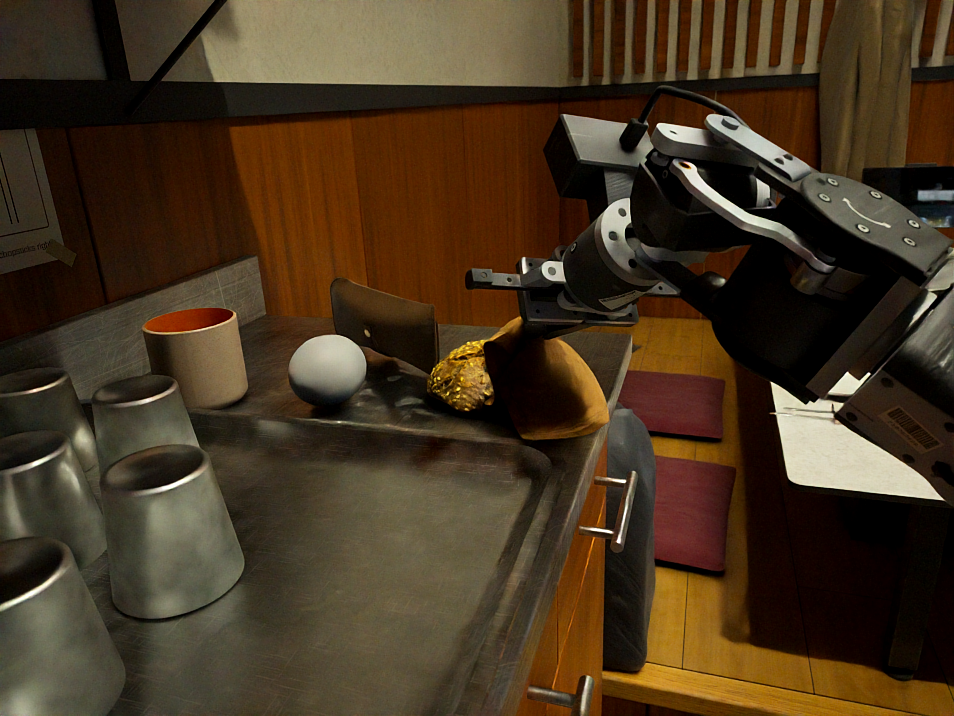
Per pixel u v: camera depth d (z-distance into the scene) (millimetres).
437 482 497
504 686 325
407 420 604
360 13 1172
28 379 526
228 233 886
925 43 2250
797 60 2374
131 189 733
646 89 2566
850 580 1288
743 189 367
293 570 410
